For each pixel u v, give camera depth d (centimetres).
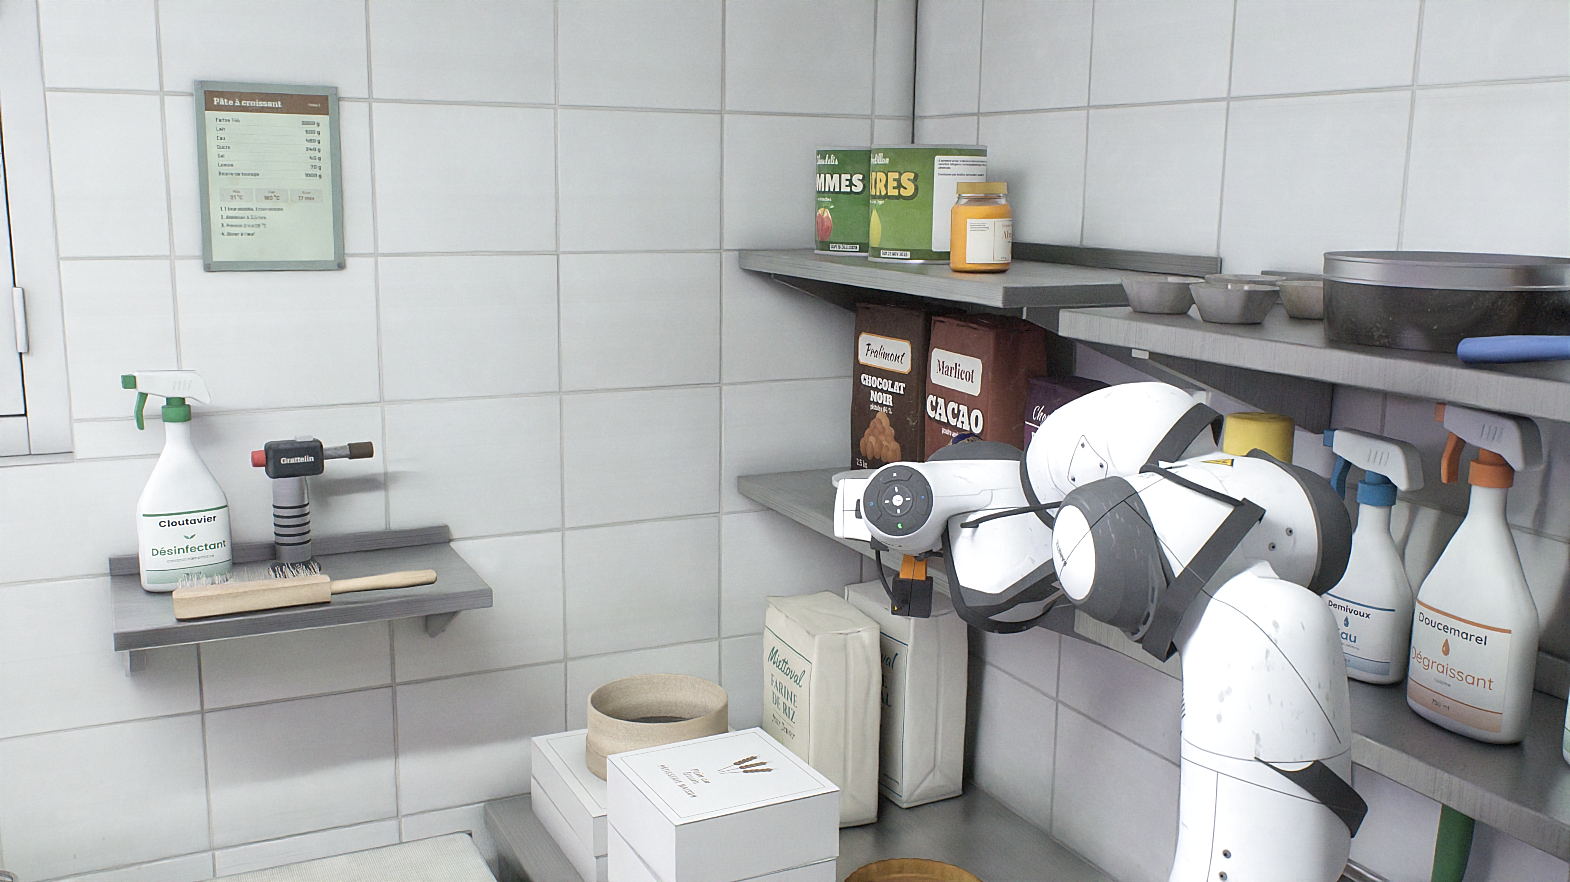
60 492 175.1
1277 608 92.0
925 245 180.8
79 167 169.9
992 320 184.2
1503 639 112.7
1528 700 114.0
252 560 185.8
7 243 173.2
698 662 218.3
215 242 177.5
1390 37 137.8
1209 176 161.4
